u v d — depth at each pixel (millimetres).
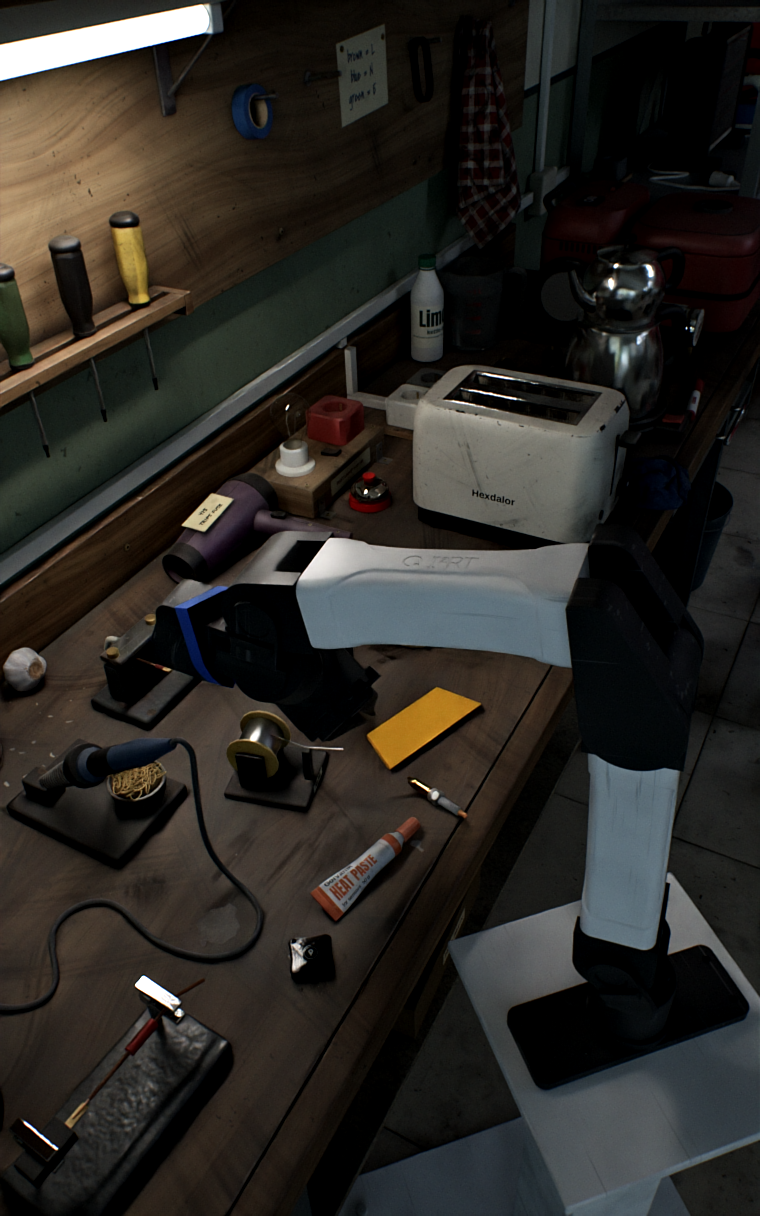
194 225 1192
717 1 2119
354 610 604
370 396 1655
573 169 2387
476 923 1631
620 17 2152
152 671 1079
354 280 1626
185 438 1306
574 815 2030
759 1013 805
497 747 1003
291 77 1281
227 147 1206
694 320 1605
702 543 2496
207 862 902
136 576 1282
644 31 2646
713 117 2409
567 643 546
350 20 1363
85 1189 665
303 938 821
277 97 1179
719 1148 722
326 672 735
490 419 1205
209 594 686
